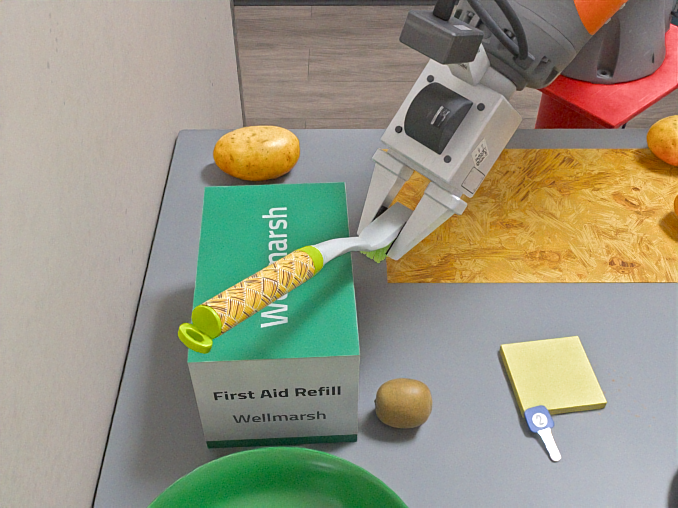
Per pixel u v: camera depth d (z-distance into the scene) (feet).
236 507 2.048
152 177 2.911
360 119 7.374
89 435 2.179
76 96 2.076
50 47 1.891
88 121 2.175
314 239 2.283
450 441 2.294
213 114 4.305
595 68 4.272
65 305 1.991
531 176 3.094
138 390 2.417
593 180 3.077
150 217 2.880
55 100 1.924
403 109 2.130
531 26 1.963
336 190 2.428
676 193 3.025
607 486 2.197
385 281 2.721
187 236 2.874
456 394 2.405
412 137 2.095
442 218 2.140
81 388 2.113
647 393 2.406
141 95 2.752
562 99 4.234
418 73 7.893
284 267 1.728
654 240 2.852
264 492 2.060
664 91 4.265
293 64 8.007
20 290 1.712
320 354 2.001
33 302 1.784
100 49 2.284
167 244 2.846
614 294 2.679
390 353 2.511
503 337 2.554
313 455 1.992
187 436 2.307
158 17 3.010
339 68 7.956
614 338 2.551
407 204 2.985
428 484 2.202
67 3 2.009
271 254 2.242
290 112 7.451
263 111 7.463
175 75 3.318
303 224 2.325
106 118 2.341
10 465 1.659
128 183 2.583
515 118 2.139
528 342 2.503
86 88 2.158
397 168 2.186
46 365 1.862
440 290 2.693
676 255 2.800
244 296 1.612
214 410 2.142
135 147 2.671
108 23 2.363
